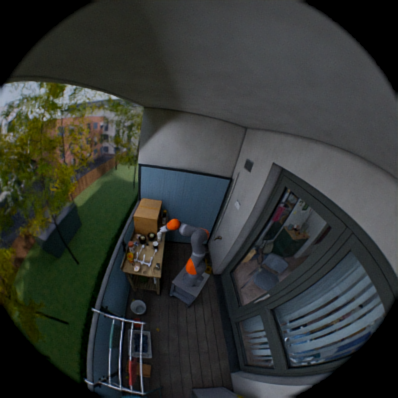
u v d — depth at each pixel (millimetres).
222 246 2193
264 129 1358
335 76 79
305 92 218
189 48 187
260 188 1402
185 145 1916
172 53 215
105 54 159
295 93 258
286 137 1005
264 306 1033
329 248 591
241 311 1367
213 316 1563
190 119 1715
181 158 2018
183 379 486
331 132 367
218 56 210
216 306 1738
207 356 903
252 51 150
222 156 2053
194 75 373
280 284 955
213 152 2008
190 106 1154
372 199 257
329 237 617
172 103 1113
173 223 1451
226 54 192
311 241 2553
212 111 1207
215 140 1909
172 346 1004
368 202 283
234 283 1868
